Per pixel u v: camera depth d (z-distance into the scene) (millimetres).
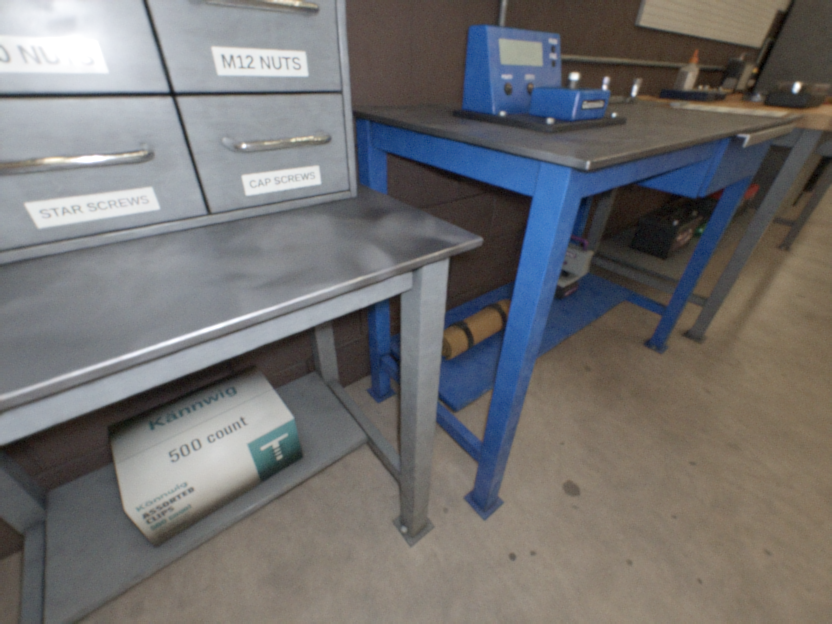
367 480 1039
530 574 861
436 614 792
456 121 691
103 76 366
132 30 364
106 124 383
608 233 2194
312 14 427
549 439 1175
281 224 500
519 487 1037
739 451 1162
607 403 1310
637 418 1258
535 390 1351
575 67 1331
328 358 1044
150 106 398
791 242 2495
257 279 374
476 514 971
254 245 441
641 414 1274
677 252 1910
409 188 1100
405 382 646
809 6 2281
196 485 691
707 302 1557
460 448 1136
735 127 759
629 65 1541
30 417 292
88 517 735
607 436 1192
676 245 1850
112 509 749
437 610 798
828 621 807
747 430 1232
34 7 322
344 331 1197
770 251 2501
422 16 892
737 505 1016
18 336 288
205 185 464
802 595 845
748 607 822
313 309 419
